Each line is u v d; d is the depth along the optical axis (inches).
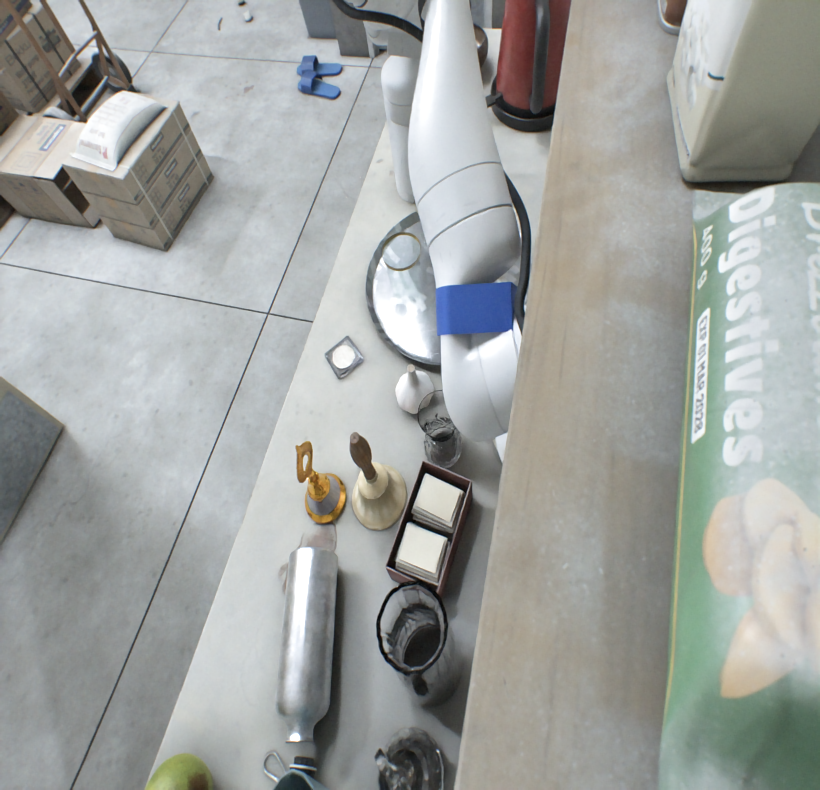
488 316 13.71
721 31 9.02
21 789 54.82
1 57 95.52
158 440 71.82
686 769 5.63
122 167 78.68
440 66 13.49
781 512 5.39
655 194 10.97
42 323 84.29
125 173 78.12
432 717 23.47
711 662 5.31
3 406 65.61
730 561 5.52
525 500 8.35
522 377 9.36
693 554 6.05
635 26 13.70
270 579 27.12
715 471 6.14
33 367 80.31
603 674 7.13
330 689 23.44
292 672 22.55
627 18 13.90
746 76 9.05
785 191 7.24
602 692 7.04
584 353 9.44
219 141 100.84
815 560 5.08
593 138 11.96
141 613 61.35
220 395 74.00
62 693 58.44
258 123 102.02
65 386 77.95
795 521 5.29
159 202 85.13
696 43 10.09
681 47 11.26
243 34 117.69
